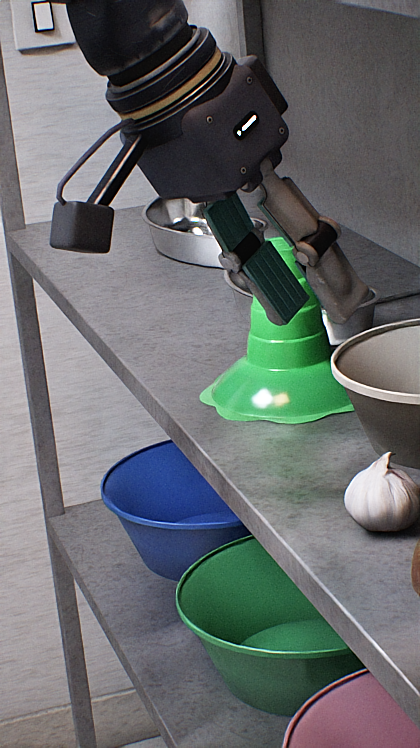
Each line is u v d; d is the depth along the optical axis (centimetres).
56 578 210.0
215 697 161.1
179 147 78.8
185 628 175.3
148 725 256.1
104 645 250.5
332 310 83.2
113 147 225.7
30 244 186.3
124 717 254.2
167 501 200.9
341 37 171.8
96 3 76.3
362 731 143.4
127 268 172.4
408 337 124.3
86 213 75.9
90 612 247.9
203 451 121.0
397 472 104.1
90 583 187.9
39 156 222.7
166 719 158.0
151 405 134.7
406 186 162.6
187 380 136.5
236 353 142.1
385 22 159.8
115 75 78.0
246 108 78.5
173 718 158.1
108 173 78.1
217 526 177.5
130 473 197.6
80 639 214.0
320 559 101.9
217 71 78.0
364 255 168.8
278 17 189.6
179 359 141.9
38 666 247.9
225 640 168.2
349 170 177.0
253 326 128.8
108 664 251.8
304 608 173.9
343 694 142.9
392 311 149.6
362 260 167.0
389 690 90.0
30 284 196.2
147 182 228.9
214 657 157.8
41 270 175.0
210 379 136.2
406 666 88.4
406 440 112.6
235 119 78.1
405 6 70.3
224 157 77.8
